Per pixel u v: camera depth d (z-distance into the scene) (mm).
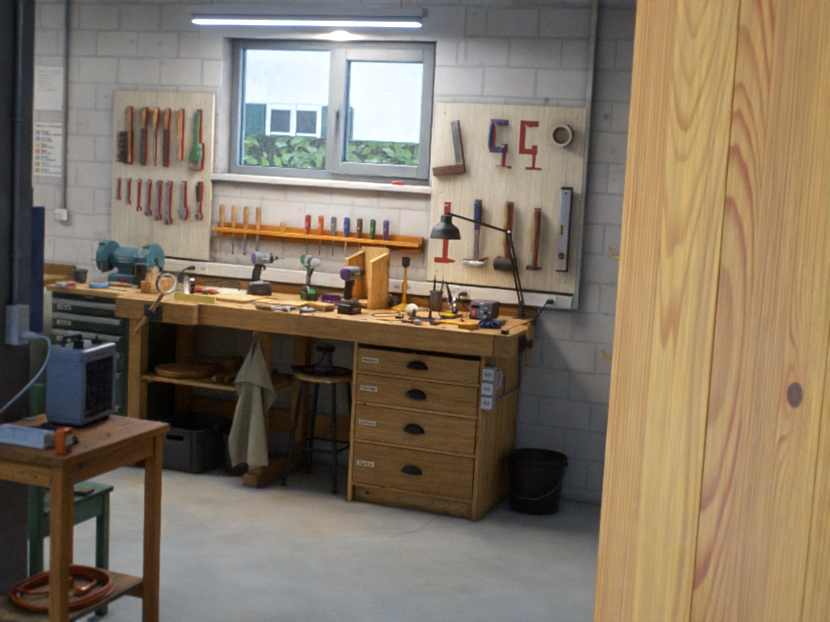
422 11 5896
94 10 7063
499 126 6258
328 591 4894
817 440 1054
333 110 6639
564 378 6304
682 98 1093
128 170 7046
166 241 7003
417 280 6532
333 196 6653
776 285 1062
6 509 3914
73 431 3820
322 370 6253
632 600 1156
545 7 6151
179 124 6868
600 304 6201
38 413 4073
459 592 4957
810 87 1034
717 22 1071
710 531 1111
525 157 6226
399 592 4923
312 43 6722
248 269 6819
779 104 1049
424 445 5954
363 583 5003
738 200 1074
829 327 1042
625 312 1137
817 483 1057
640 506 1144
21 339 3841
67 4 7123
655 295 1120
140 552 5228
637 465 1143
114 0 7010
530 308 6324
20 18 3732
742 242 1075
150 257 6792
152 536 3995
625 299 1136
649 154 1113
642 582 1149
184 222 6950
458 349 5762
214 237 6932
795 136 1044
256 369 6191
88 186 7193
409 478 5999
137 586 4007
